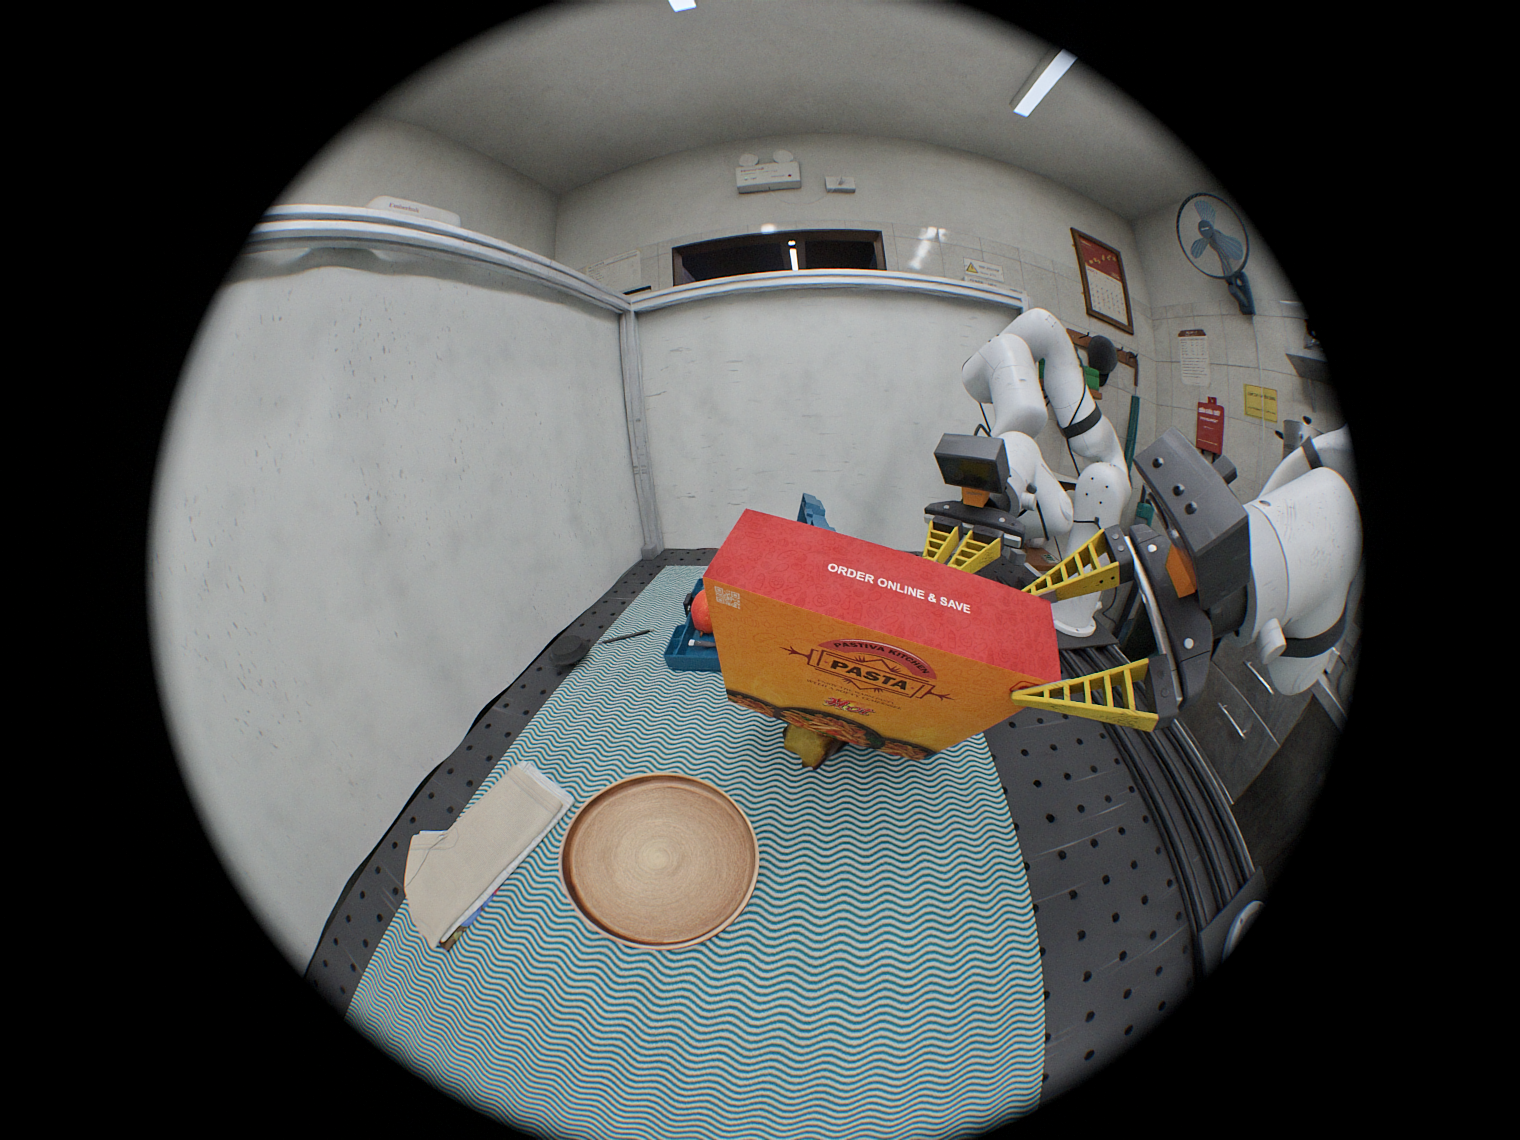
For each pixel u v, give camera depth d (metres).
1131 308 0.673
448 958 0.087
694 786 0.335
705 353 0.795
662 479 0.971
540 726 0.414
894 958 0.148
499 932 0.142
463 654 0.407
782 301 0.706
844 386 0.776
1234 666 0.300
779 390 0.813
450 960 0.086
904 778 0.327
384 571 0.270
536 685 0.496
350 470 0.203
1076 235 0.591
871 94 0.346
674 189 0.888
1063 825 0.210
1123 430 0.992
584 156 0.639
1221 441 0.458
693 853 0.260
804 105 0.473
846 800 0.313
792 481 0.911
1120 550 0.133
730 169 0.819
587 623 0.677
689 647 0.587
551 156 0.557
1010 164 0.501
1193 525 0.056
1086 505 0.403
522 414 0.500
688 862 0.251
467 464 0.399
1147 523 1.018
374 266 0.123
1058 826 0.211
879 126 0.544
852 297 0.670
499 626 0.481
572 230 0.996
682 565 0.931
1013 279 0.857
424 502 0.331
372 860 0.136
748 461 0.903
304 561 0.153
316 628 0.168
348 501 0.207
